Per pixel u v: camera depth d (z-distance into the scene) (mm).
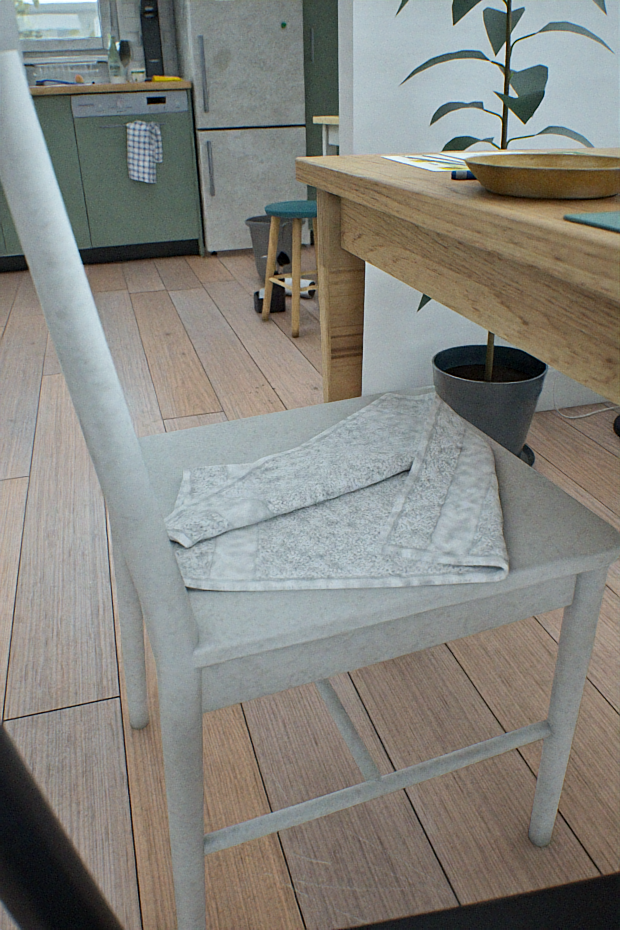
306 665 591
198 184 3972
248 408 2093
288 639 558
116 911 798
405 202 630
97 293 3375
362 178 720
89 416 428
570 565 628
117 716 1063
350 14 1451
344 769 971
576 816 894
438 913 355
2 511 1602
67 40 3890
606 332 458
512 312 564
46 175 366
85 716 1063
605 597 1285
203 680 558
